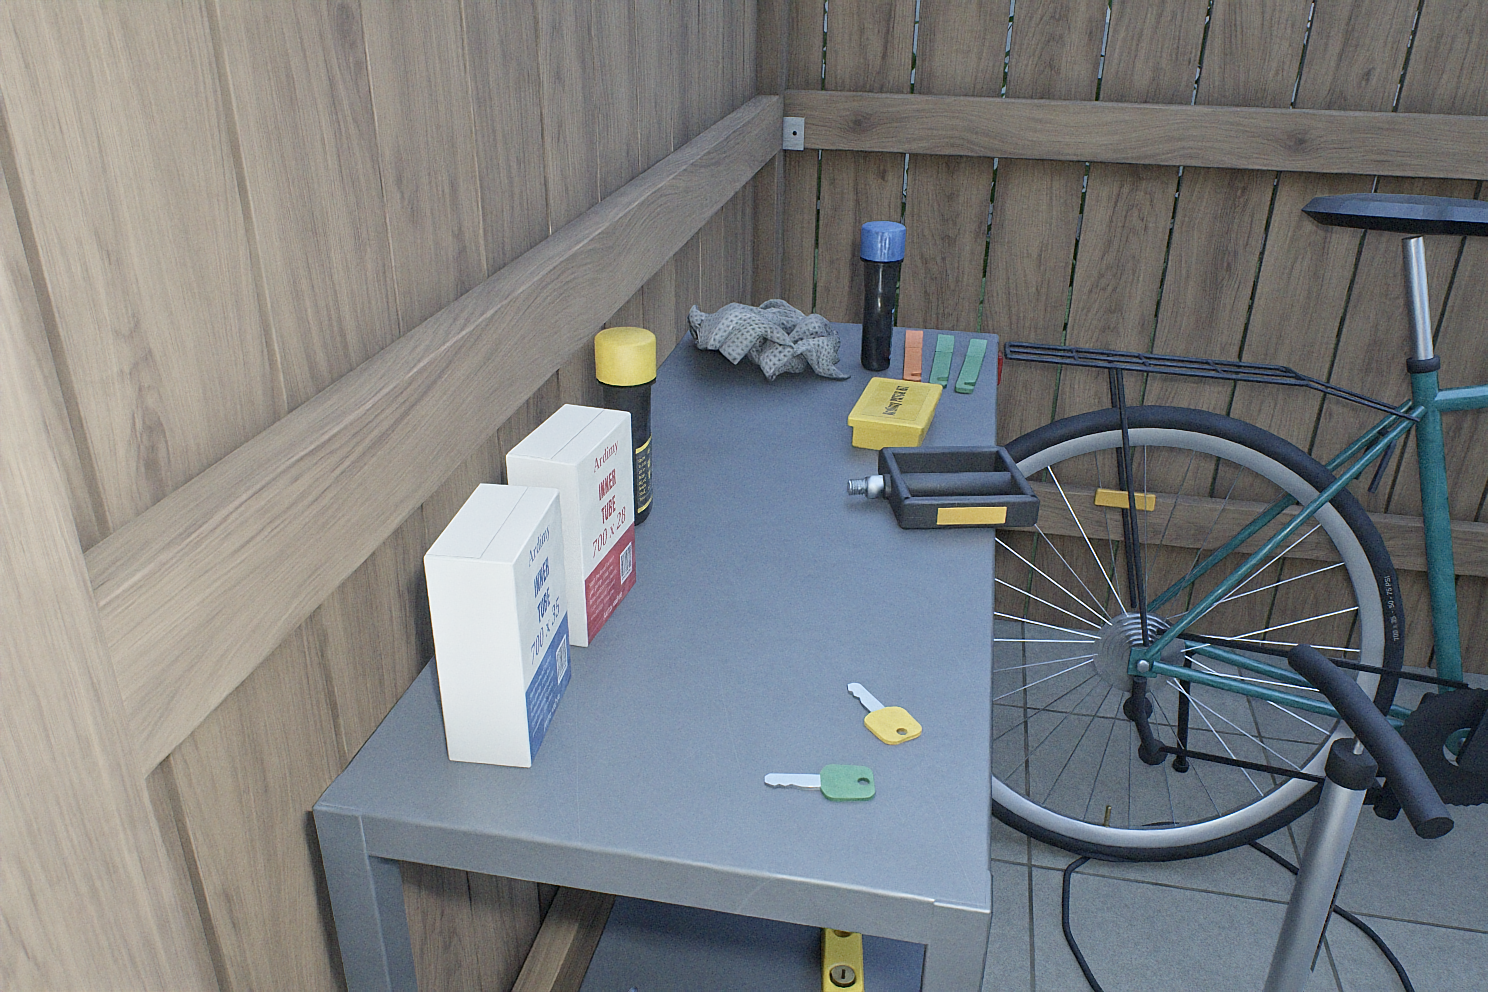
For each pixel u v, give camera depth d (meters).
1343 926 1.643
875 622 0.662
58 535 0.377
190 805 0.599
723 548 0.738
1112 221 1.932
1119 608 2.239
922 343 1.106
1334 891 1.143
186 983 0.468
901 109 1.883
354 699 0.758
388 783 0.533
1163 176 1.887
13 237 0.454
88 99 0.484
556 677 0.578
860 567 0.718
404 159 0.756
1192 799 1.879
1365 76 1.771
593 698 0.594
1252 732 2.038
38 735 0.377
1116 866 1.742
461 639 0.516
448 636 0.516
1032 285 2.004
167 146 0.534
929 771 0.546
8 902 0.371
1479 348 1.907
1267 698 1.578
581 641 0.633
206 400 0.580
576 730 0.570
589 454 0.600
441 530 0.867
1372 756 1.031
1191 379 2.021
